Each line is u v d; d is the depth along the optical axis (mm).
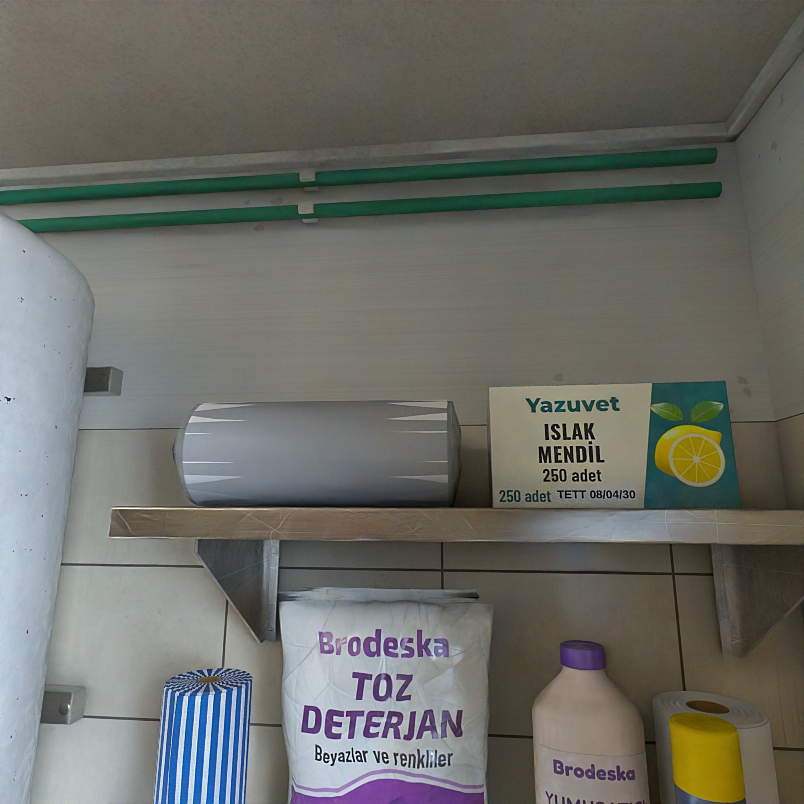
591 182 820
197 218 831
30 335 574
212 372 819
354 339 807
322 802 535
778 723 649
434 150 835
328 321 817
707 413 543
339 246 842
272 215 819
